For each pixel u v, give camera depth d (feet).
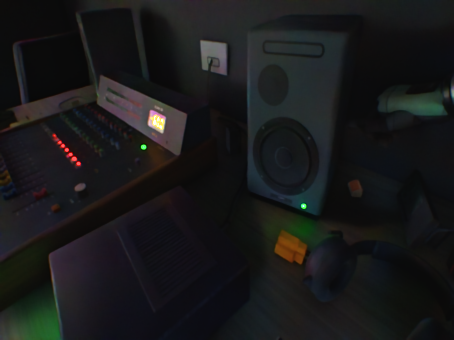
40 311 1.332
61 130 2.495
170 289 1.100
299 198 1.704
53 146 2.242
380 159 2.102
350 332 1.179
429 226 1.404
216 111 3.284
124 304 1.063
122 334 0.971
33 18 5.947
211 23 2.958
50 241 1.399
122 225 1.418
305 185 1.624
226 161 2.355
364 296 1.307
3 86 5.888
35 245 1.348
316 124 1.450
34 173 1.919
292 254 1.448
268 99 1.540
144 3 3.793
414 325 1.189
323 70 1.322
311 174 1.573
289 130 1.532
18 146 2.277
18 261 1.309
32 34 6.012
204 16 3.001
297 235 1.638
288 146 1.595
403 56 1.769
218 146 2.579
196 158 2.053
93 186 1.752
